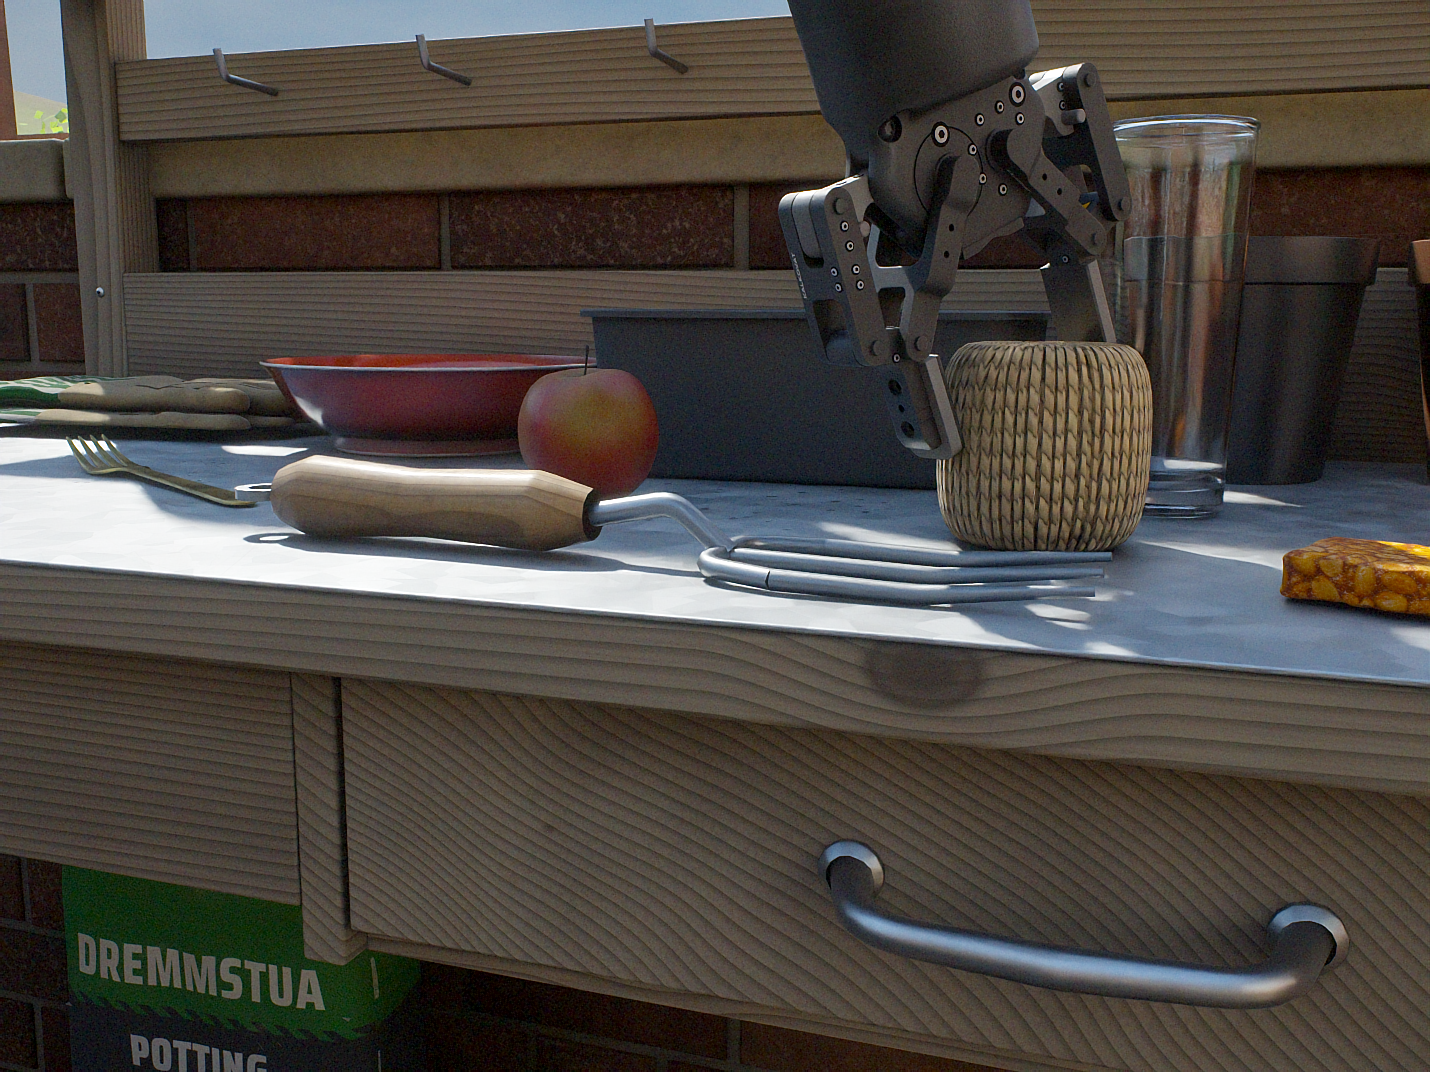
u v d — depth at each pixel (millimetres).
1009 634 356
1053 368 448
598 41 889
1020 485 454
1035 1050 396
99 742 501
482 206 991
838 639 362
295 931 870
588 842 435
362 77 950
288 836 478
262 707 473
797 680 367
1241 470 660
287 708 470
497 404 737
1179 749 336
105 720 498
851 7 412
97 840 509
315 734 467
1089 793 379
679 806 423
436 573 432
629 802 428
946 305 834
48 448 799
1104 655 337
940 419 459
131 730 495
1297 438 657
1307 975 339
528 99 911
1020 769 384
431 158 975
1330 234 809
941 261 441
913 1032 408
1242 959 372
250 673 473
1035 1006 394
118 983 913
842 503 592
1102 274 500
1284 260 626
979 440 462
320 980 874
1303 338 641
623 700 385
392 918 466
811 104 849
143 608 438
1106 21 784
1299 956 343
